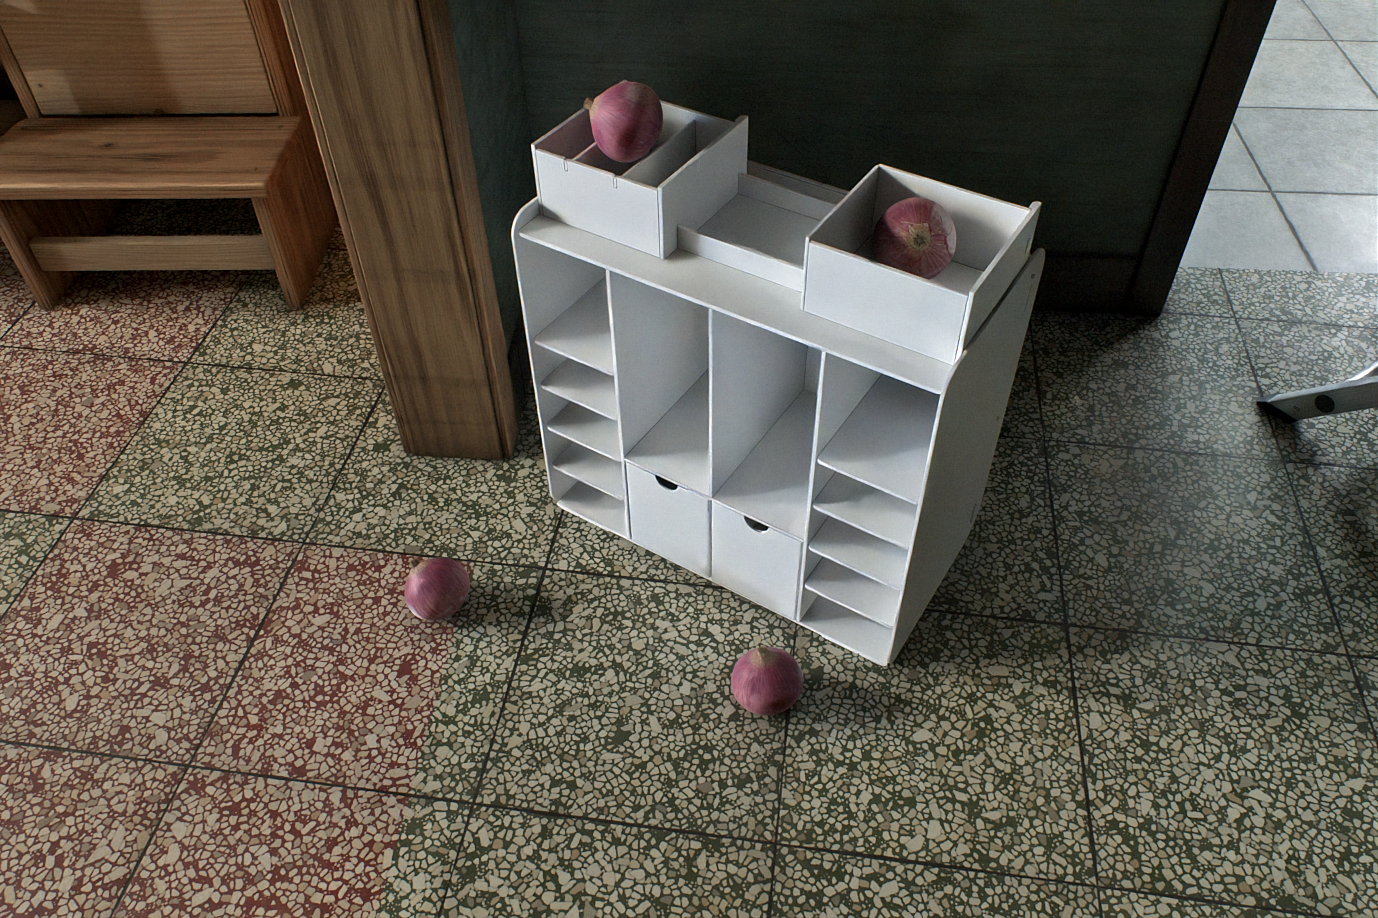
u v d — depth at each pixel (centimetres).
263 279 170.2
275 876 102.7
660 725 113.7
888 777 109.2
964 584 126.3
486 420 136.4
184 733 113.6
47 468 141.4
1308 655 118.9
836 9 133.6
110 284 169.7
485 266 123.7
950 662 118.8
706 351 129.3
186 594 126.5
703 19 135.7
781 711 111.5
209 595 126.4
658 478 130.5
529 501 136.3
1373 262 170.2
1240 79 134.9
